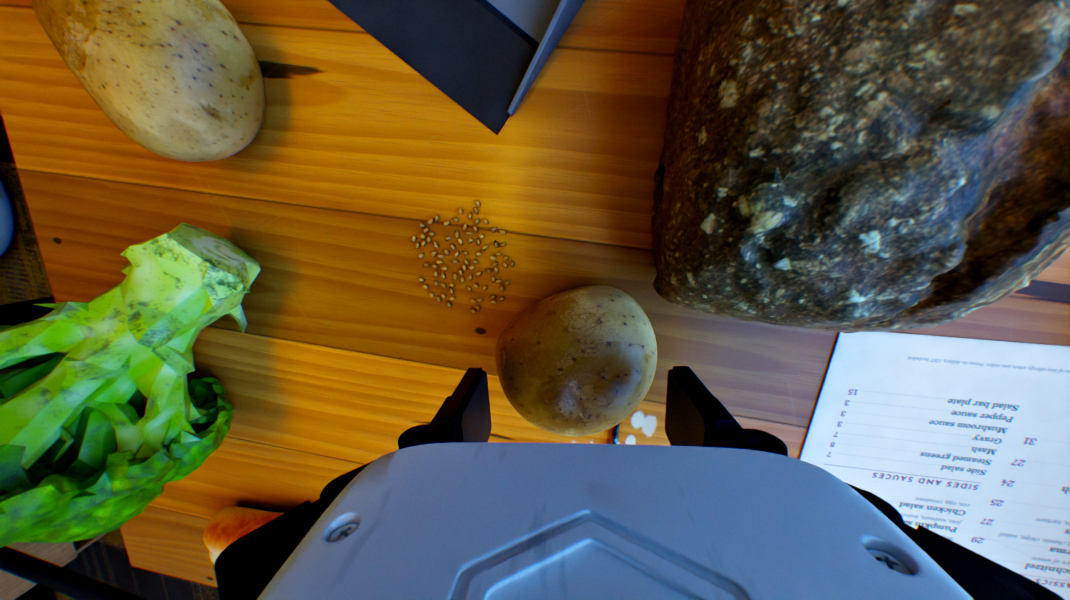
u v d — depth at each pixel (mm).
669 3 161
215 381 250
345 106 192
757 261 127
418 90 185
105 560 1578
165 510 306
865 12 93
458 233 201
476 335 220
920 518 212
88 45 142
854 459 207
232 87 167
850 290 120
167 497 301
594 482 61
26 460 152
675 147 143
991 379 185
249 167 210
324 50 186
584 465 65
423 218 204
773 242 121
